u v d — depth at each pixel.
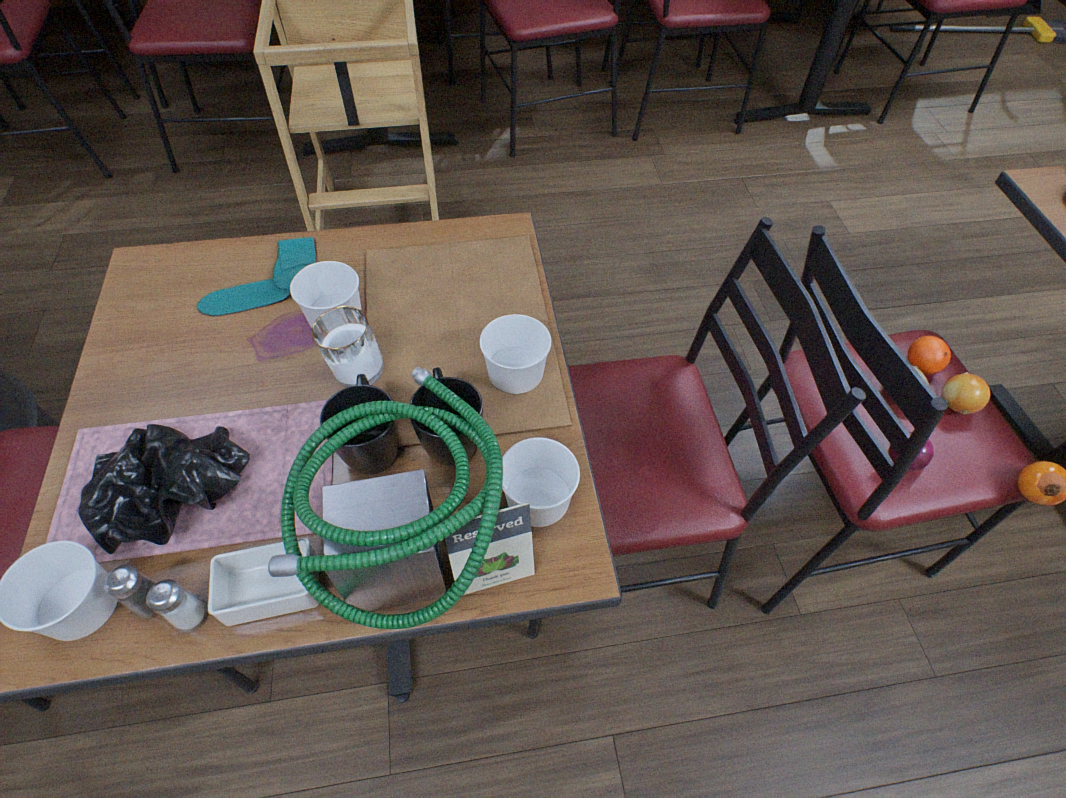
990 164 2.635
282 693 1.446
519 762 1.380
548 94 2.853
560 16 2.261
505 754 1.389
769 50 3.117
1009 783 1.379
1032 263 2.304
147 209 2.359
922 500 1.221
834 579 1.626
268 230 2.310
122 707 1.422
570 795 1.348
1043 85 2.993
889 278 2.244
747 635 1.542
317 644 0.797
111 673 0.771
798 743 1.413
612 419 1.302
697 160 2.605
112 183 2.438
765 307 2.152
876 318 2.136
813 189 2.516
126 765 1.360
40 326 2.033
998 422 1.326
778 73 2.999
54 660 0.778
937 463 1.262
